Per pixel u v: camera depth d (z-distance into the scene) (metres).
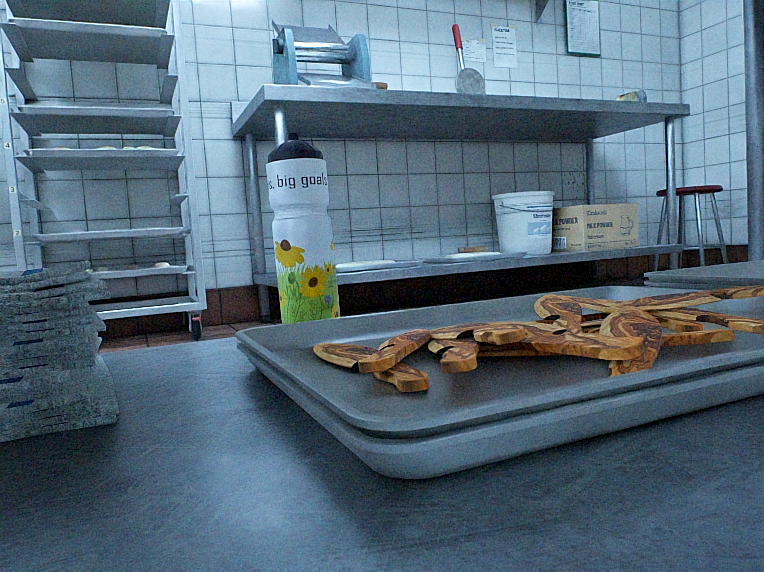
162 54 2.098
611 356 0.337
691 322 0.450
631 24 3.232
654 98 3.326
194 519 0.231
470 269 2.187
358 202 2.633
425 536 0.206
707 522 0.203
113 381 0.500
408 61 2.700
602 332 0.409
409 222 2.740
